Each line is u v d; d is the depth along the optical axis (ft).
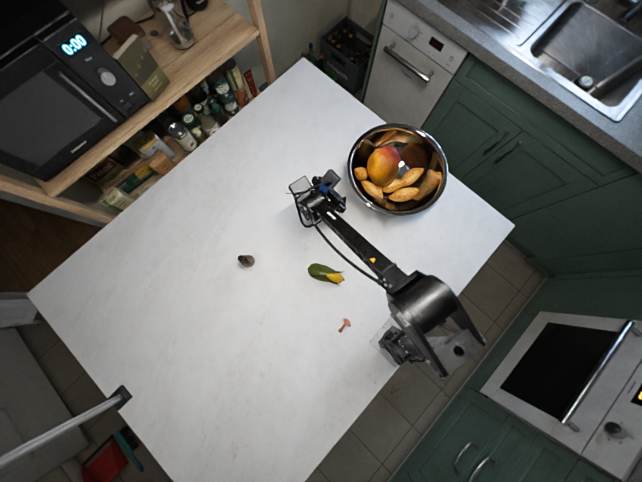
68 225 5.529
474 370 4.888
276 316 2.810
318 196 2.000
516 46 2.846
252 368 2.700
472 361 4.943
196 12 3.088
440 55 3.327
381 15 3.504
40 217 5.568
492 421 3.586
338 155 3.218
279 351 2.734
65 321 2.802
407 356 2.139
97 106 2.332
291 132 3.288
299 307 2.830
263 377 2.681
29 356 4.891
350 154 2.742
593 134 2.717
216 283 2.886
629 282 3.522
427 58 3.494
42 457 3.980
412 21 3.266
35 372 4.773
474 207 3.071
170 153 3.946
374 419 4.736
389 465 4.581
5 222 5.546
